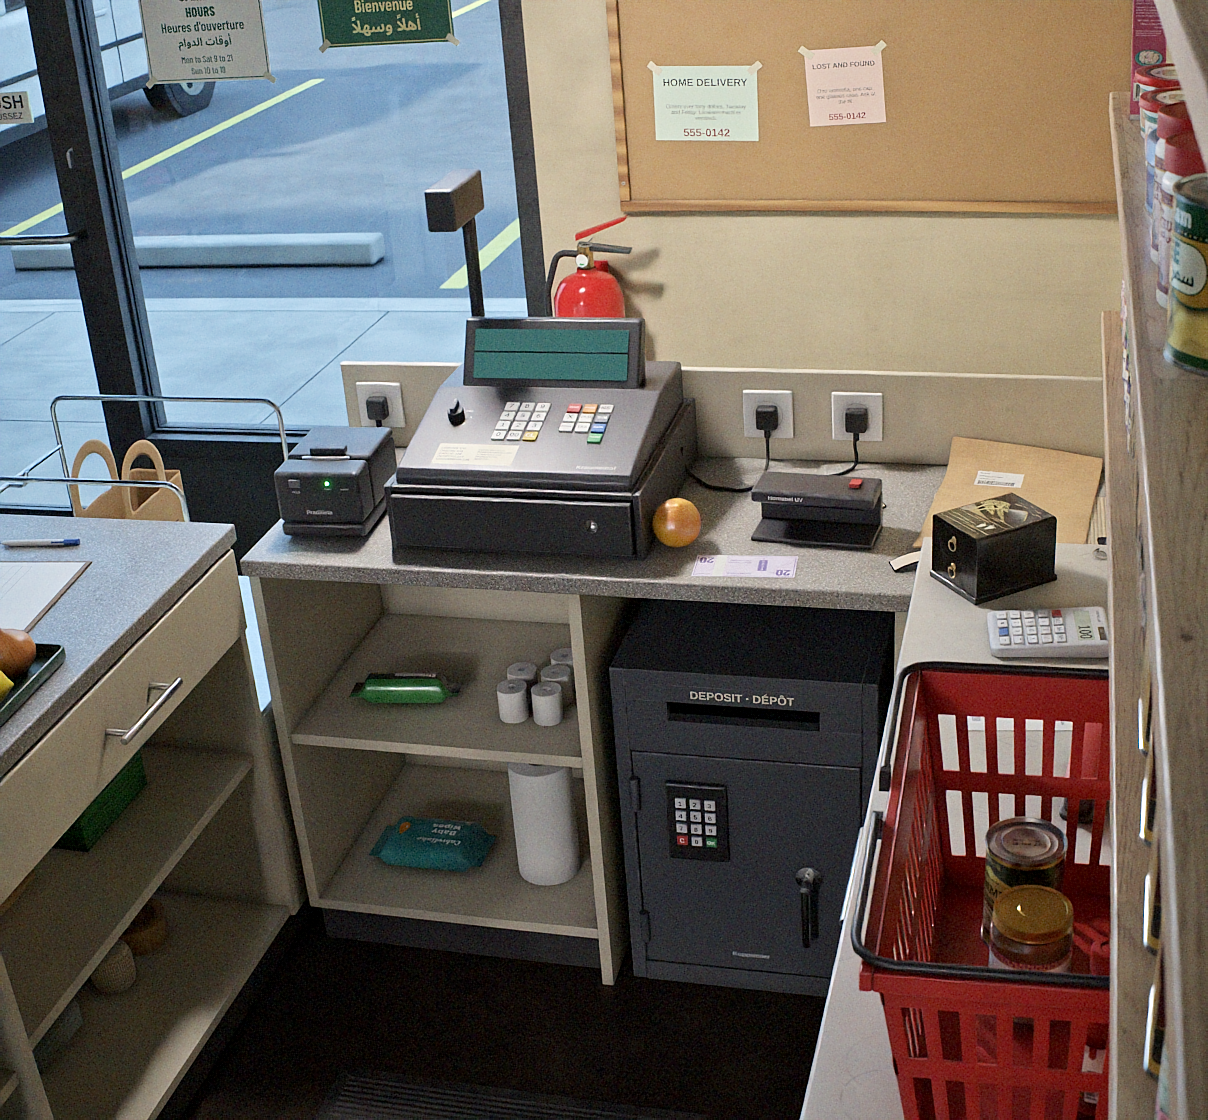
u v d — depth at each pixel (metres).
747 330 3.561
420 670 3.023
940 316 3.439
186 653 2.533
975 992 1.188
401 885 3.018
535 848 2.955
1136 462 1.492
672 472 2.735
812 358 3.551
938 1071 1.260
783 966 2.835
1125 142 1.759
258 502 4.095
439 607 3.199
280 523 2.807
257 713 2.814
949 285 3.405
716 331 3.580
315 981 2.977
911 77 3.228
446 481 2.618
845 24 3.216
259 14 3.575
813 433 2.855
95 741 2.294
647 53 3.340
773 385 2.835
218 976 2.819
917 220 3.363
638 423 2.644
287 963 3.028
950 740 1.882
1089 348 3.387
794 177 3.377
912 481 2.771
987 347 3.442
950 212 3.339
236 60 3.636
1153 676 0.816
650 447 2.645
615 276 3.582
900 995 1.223
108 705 2.323
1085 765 1.727
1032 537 2.160
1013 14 3.125
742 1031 2.782
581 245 3.424
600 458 2.586
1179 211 1.107
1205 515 0.933
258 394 5.805
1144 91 1.743
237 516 4.129
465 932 2.998
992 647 2.039
